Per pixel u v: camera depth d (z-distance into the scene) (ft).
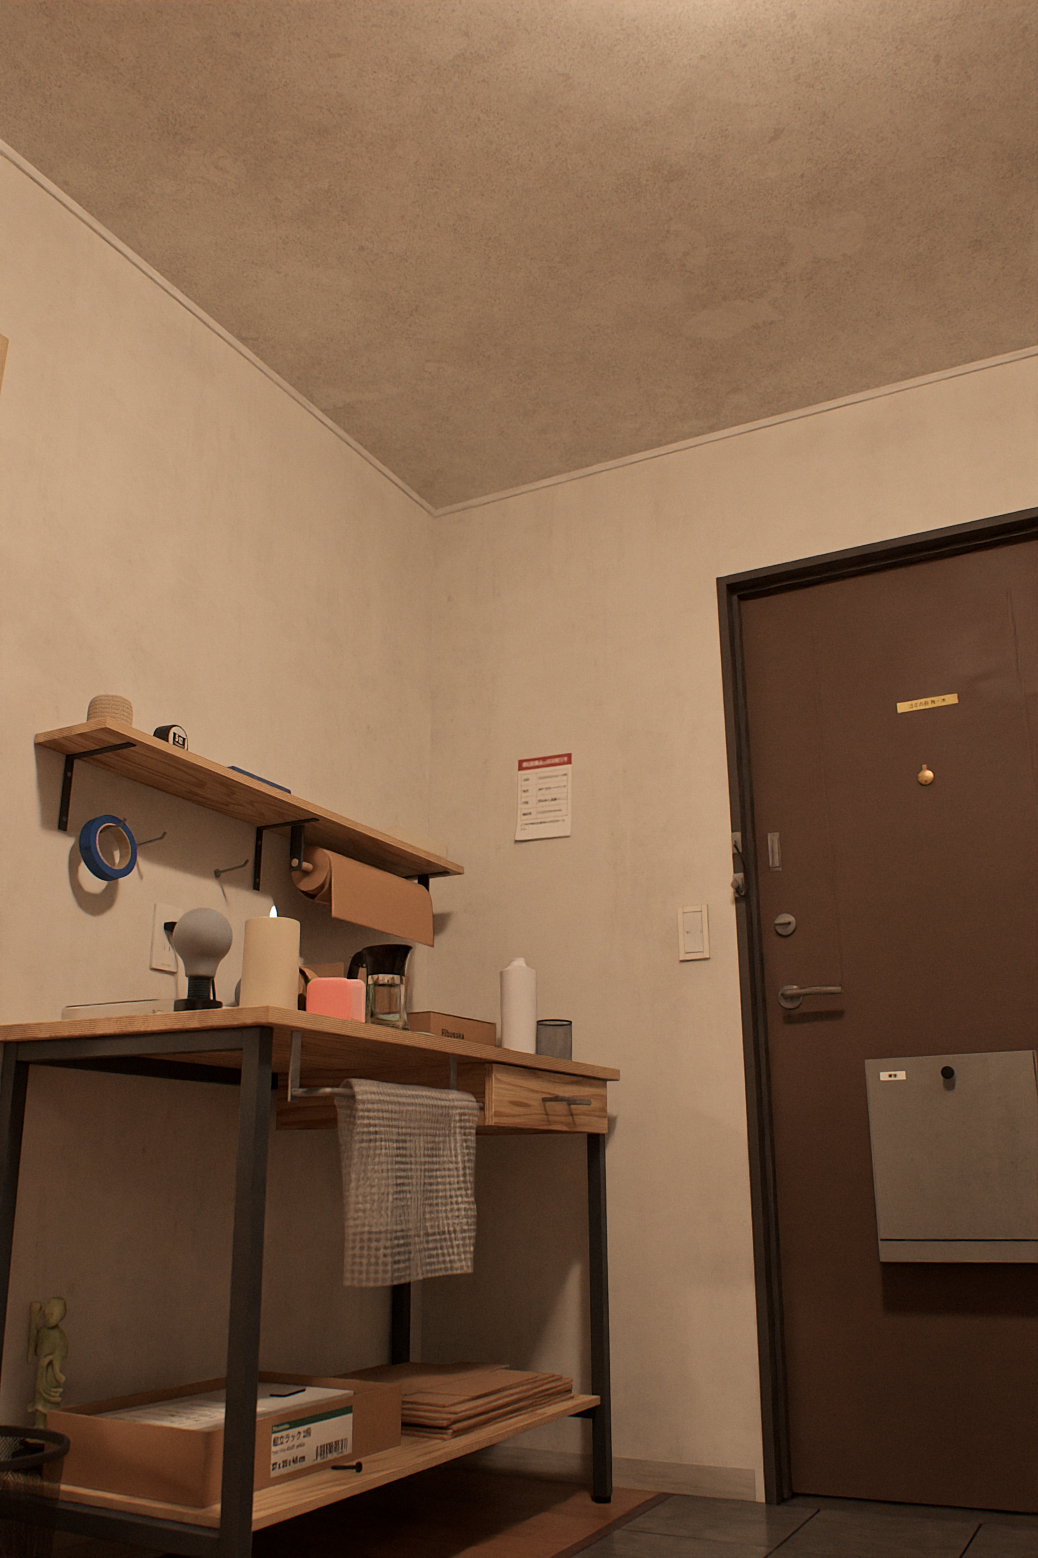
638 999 9.252
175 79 6.842
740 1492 7.981
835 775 9.212
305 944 8.801
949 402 9.349
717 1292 8.410
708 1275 8.470
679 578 10.048
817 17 6.473
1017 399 9.100
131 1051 5.945
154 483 8.076
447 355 9.261
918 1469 7.718
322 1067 7.732
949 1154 7.879
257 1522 5.144
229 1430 5.134
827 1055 8.696
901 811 8.910
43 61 6.699
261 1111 5.532
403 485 10.950
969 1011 8.330
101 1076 6.952
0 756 6.653
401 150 7.366
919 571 9.323
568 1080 8.185
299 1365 8.059
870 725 9.187
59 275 7.549
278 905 8.596
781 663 9.654
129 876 7.379
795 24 6.517
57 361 7.439
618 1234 8.843
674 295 8.624
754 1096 8.616
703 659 9.752
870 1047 8.573
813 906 9.028
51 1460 4.988
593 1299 8.332
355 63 6.761
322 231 8.012
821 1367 8.157
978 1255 7.651
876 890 8.844
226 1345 7.494
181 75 6.817
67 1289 6.508
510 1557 6.779
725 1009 8.921
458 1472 8.814
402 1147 9.325
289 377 9.502
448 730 10.717
